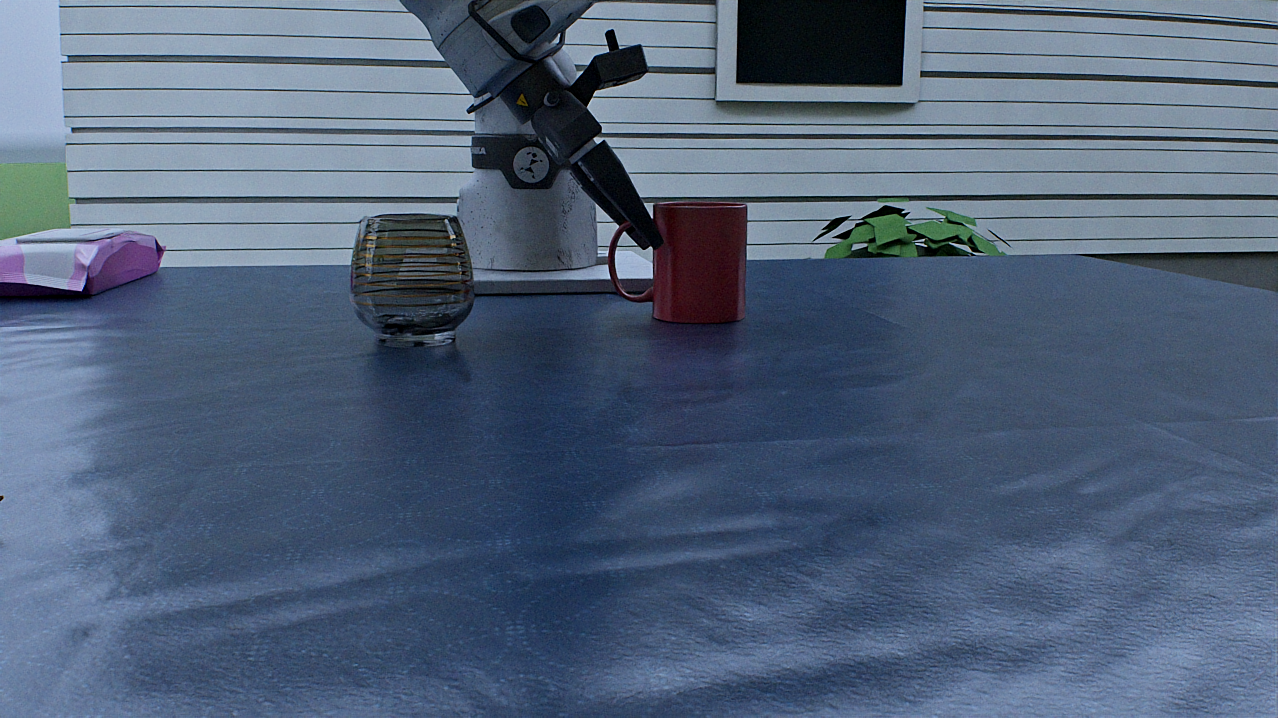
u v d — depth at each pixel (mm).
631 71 883
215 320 894
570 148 837
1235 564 383
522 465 497
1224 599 353
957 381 682
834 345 802
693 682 299
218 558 385
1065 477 486
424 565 380
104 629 327
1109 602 352
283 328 859
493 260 1133
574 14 834
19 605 340
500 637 325
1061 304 1016
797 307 989
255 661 309
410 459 506
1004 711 284
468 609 344
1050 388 664
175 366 712
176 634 325
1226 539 408
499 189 1131
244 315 921
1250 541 405
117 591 355
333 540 404
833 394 643
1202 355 771
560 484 470
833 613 343
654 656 314
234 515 430
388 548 396
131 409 597
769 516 431
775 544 401
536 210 1130
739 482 474
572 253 1151
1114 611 345
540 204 1131
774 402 622
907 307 993
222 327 861
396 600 351
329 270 1246
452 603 349
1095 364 738
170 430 555
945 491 465
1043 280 1196
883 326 887
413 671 304
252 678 299
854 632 330
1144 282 1183
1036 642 324
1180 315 954
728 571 376
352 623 334
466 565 380
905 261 1387
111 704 282
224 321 890
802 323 900
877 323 902
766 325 889
